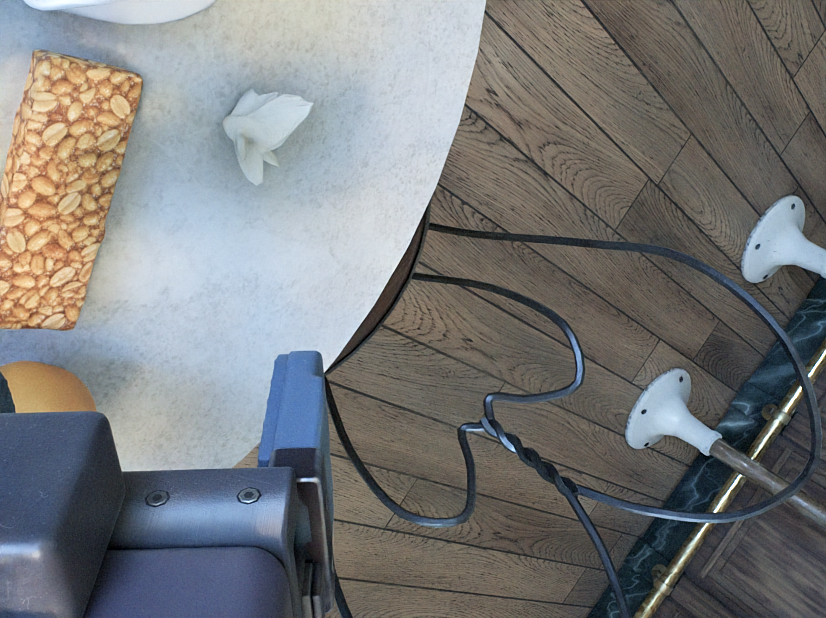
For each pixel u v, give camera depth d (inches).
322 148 18.43
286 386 8.73
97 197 15.33
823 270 92.70
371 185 19.68
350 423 69.38
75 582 5.93
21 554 5.58
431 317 69.45
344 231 19.82
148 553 6.61
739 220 91.62
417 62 18.90
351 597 80.33
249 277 18.81
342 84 18.01
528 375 81.24
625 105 71.97
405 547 81.91
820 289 109.43
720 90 79.03
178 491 7.17
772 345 110.80
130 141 15.84
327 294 20.37
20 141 14.23
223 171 17.26
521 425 84.36
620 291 84.14
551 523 96.99
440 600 90.13
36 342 16.52
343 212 19.55
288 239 18.97
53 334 16.65
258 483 7.22
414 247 37.99
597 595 113.36
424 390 73.07
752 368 110.32
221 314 18.81
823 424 105.46
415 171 20.28
